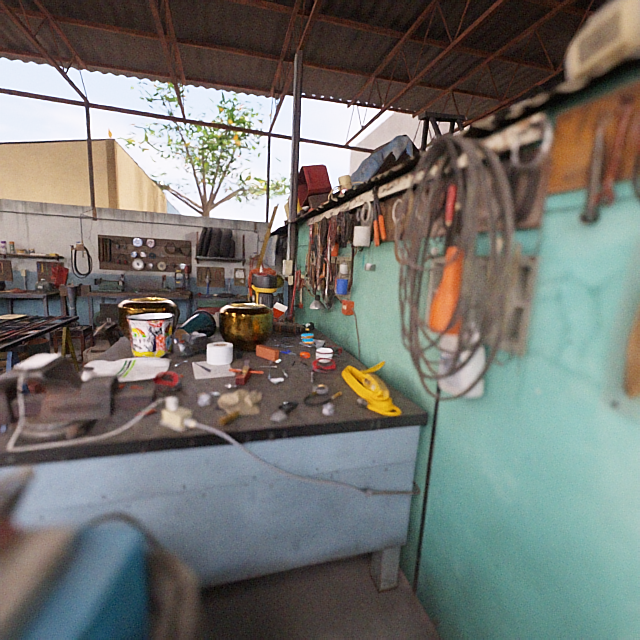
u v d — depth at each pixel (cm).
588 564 86.0
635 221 76.6
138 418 129.5
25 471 54.4
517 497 106.7
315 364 193.2
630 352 73.7
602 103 81.7
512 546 108.5
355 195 240.9
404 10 422.4
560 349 93.4
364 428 140.1
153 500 121.3
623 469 78.6
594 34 83.2
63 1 414.3
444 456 141.9
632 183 72.0
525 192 98.9
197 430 123.1
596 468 84.3
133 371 176.8
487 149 94.0
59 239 570.0
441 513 143.6
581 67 89.6
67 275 580.8
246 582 163.9
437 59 384.1
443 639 141.9
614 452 80.4
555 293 94.9
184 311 647.8
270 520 136.5
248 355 222.1
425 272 155.8
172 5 417.9
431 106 686.5
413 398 165.1
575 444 89.3
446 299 109.6
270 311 231.1
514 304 107.4
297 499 138.4
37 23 454.3
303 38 358.2
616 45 77.9
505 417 111.4
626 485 78.0
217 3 412.5
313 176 387.0
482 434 121.2
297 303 422.5
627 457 77.8
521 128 96.5
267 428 127.6
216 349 197.1
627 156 76.6
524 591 104.1
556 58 514.8
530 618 102.0
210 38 481.0
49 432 112.2
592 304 85.4
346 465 141.4
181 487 122.7
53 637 36.4
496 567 114.8
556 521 94.3
